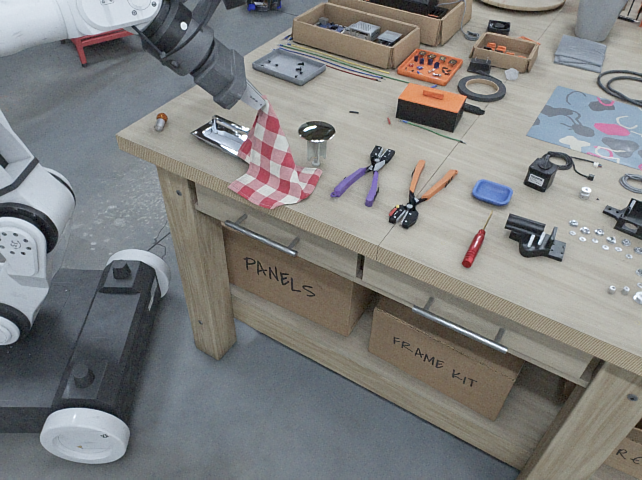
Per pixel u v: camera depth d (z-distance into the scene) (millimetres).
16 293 1290
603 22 1446
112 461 1393
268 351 1645
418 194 996
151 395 1530
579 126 1175
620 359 770
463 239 911
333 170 1042
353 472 1387
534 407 1293
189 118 1163
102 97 2703
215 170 1033
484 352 1189
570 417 961
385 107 1216
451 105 1132
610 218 960
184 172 1063
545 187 1002
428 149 1101
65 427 1252
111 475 1367
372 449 1432
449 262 872
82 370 1295
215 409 1504
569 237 921
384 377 1364
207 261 1349
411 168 1053
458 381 1252
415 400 1349
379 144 1110
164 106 1197
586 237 922
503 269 864
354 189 1001
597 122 1189
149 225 2037
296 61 1362
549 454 1052
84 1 698
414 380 1338
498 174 1045
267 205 960
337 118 1178
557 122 1185
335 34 1369
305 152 1083
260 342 1668
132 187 2197
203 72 835
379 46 1322
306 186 999
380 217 947
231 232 1399
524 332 905
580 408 934
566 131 1160
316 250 1068
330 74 1323
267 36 3265
